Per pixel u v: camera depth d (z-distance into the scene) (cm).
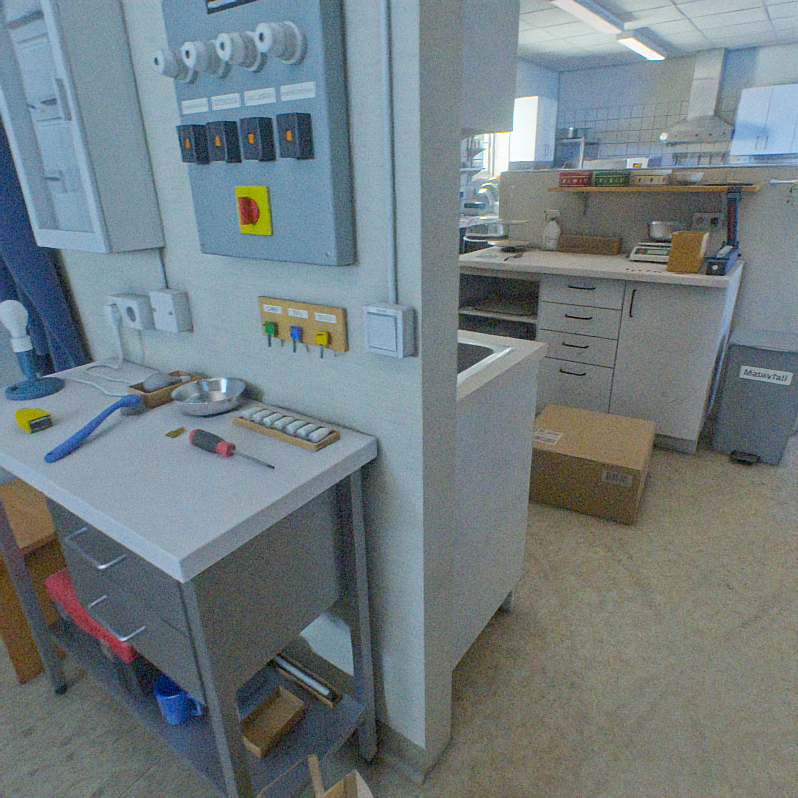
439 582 115.6
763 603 182.8
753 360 254.3
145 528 78.1
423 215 82.9
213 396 121.1
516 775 133.0
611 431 246.4
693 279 242.4
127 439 104.9
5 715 151.3
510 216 327.6
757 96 623.7
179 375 131.7
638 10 474.4
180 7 89.8
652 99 712.4
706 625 174.7
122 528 79.0
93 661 140.5
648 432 244.5
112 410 109.6
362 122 83.1
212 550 75.8
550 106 686.2
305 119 81.2
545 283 286.5
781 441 259.8
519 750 138.7
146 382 120.4
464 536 136.7
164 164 113.7
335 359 103.3
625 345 273.1
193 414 112.1
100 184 108.8
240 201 92.0
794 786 129.1
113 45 105.5
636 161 681.6
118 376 138.6
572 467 228.1
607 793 128.6
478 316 352.5
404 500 105.1
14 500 171.5
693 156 706.3
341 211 86.9
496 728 144.3
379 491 108.4
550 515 232.1
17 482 181.7
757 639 169.1
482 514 143.5
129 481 90.3
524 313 309.9
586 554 208.2
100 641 128.8
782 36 587.3
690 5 463.6
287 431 102.2
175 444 102.4
